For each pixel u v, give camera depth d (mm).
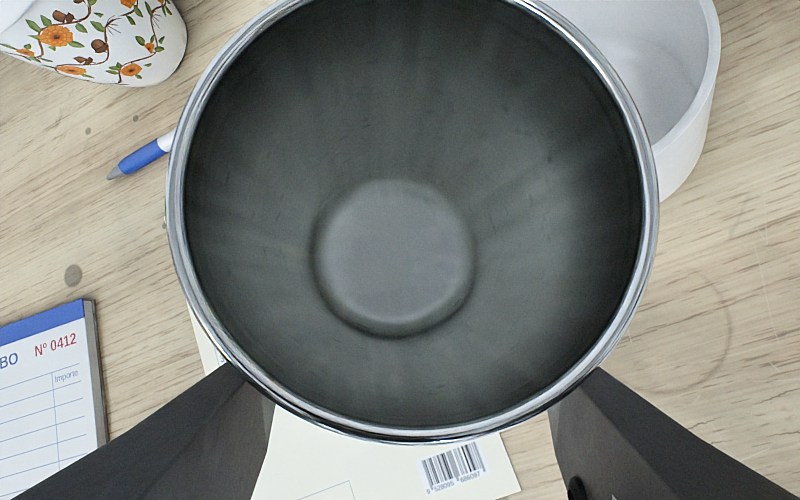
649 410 95
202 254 101
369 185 176
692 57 258
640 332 285
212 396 98
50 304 419
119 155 417
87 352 391
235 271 112
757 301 271
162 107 409
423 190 177
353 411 97
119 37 351
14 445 400
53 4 315
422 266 175
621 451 89
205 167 105
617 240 108
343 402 100
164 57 387
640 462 84
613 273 106
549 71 114
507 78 123
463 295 171
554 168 128
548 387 97
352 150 156
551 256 130
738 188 280
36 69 456
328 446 331
